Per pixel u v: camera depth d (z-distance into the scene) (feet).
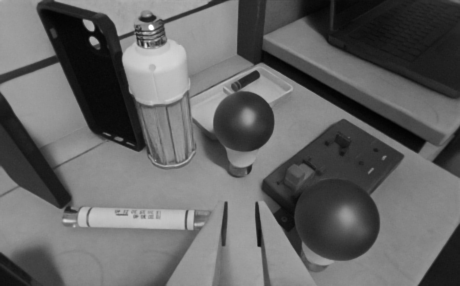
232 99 0.908
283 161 1.211
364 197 0.686
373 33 1.811
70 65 1.090
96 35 0.936
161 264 0.933
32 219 1.029
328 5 2.282
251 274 0.916
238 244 0.978
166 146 1.094
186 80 0.957
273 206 1.073
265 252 0.432
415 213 1.062
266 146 1.264
